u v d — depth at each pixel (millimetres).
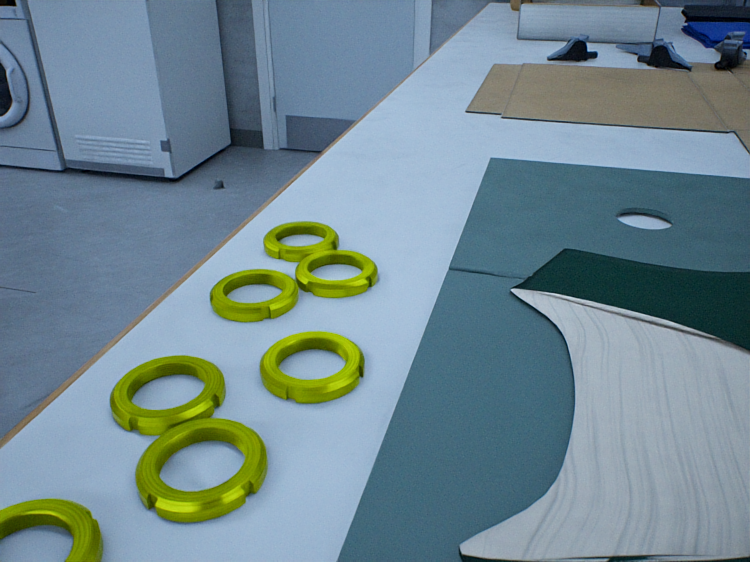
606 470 267
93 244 2569
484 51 1180
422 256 459
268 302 387
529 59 1110
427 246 473
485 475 268
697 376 323
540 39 1281
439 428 293
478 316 375
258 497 267
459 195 560
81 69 2979
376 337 369
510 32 1381
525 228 483
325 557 242
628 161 638
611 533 240
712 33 1233
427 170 617
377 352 357
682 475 265
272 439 297
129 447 293
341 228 501
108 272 2363
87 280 2311
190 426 292
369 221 513
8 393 1757
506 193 545
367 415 311
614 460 272
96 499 266
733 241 462
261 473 270
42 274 2352
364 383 333
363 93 3358
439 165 630
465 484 263
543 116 776
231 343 365
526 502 255
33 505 253
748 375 323
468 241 463
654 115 778
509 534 239
